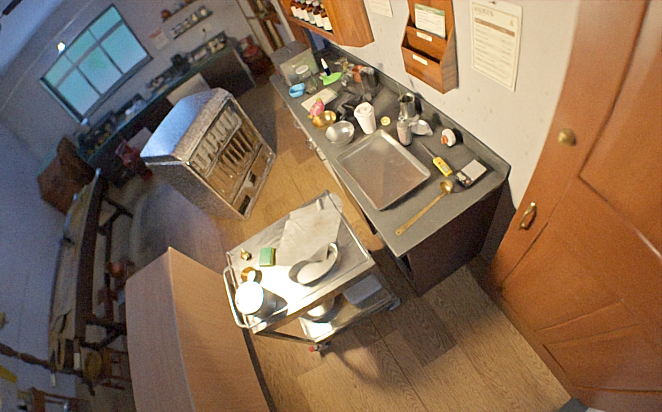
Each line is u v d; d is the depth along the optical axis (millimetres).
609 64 278
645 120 263
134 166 3206
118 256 2735
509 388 1127
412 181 1093
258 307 872
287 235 1134
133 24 2726
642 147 290
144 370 1010
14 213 2033
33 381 1238
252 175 2374
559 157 504
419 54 968
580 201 500
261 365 1611
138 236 2801
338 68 1779
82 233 1933
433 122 1243
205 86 3443
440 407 1194
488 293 1447
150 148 1819
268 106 3394
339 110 1430
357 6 1129
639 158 305
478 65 766
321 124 1458
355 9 1136
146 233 2776
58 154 2726
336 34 1191
